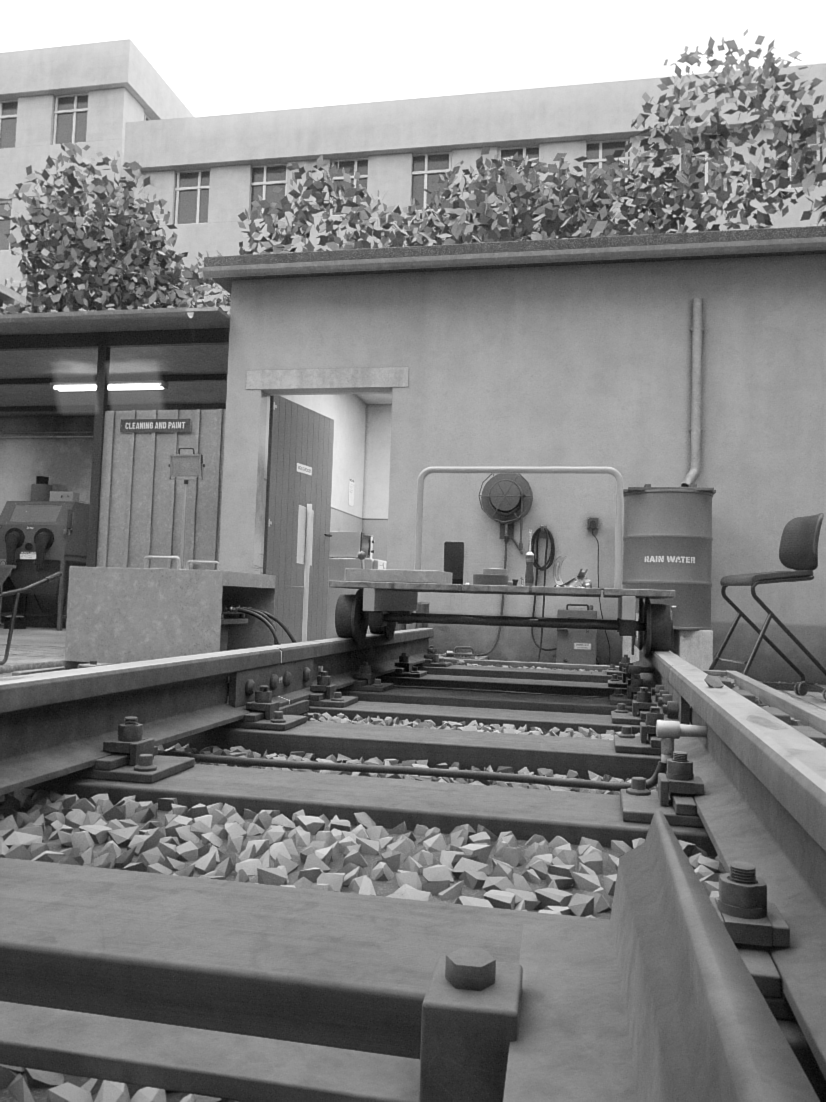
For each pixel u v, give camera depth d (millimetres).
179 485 7182
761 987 676
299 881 1029
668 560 5598
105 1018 600
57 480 10973
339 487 9237
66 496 10394
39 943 773
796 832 888
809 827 717
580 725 2340
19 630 9841
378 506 10122
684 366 6222
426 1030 499
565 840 1244
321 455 7843
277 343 6852
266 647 2361
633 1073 447
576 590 2823
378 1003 704
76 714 1497
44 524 10229
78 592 3347
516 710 2576
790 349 6087
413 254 6470
